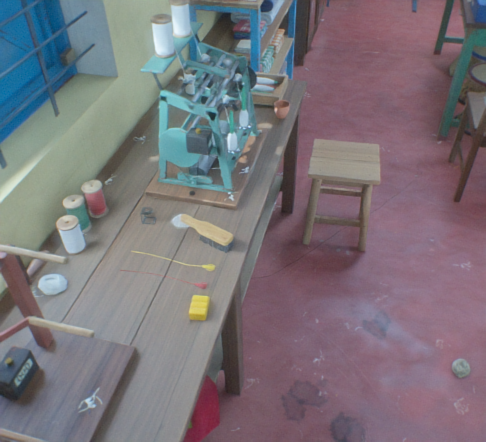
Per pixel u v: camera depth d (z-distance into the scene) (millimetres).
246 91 1812
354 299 2295
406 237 2583
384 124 3382
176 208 1663
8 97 1659
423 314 2225
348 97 3661
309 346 2117
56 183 1606
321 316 2229
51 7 1739
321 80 3863
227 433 1850
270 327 2192
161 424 1120
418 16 4770
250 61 2510
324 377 2009
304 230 2638
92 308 1364
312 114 3497
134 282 1430
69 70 1893
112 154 1941
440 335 2143
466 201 2781
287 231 2635
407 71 3943
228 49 2618
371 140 3244
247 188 1732
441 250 2510
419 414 1888
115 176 1798
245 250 1513
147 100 2173
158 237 1563
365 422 1870
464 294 2303
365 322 2200
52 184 1585
